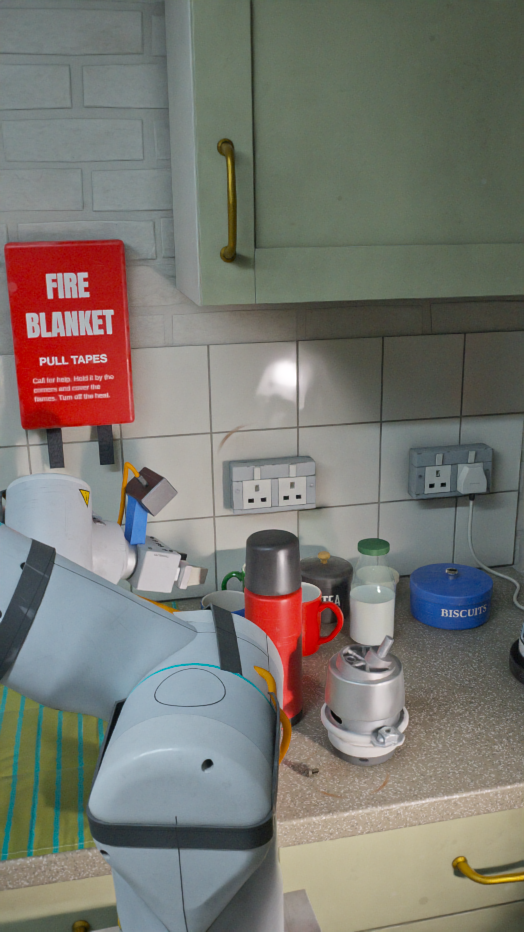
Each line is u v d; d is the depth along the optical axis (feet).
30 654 1.929
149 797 1.686
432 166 3.588
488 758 3.489
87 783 3.370
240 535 4.936
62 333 4.275
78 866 3.015
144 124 4.219
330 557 4.804
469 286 3.747
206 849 1.716
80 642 1.945
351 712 3.356
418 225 3.648
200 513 4.847
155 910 1.796
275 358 4.678
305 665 4.240
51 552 2.069
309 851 3.292
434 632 4.546
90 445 4.605
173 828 1.689
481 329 4.894
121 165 4.252
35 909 3.113
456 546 5.252
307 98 3.406
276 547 3.477
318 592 4.355
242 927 1.863
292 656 3.631
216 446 4.752
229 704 1.850
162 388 4.597
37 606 1.938
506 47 3.507
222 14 3.229
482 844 3.465
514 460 5.164
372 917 3.458
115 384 4.404
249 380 4.683
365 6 3.350
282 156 3.452
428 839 3.398
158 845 1.716
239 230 3.476
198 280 3.562
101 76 4.109
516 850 3.514
